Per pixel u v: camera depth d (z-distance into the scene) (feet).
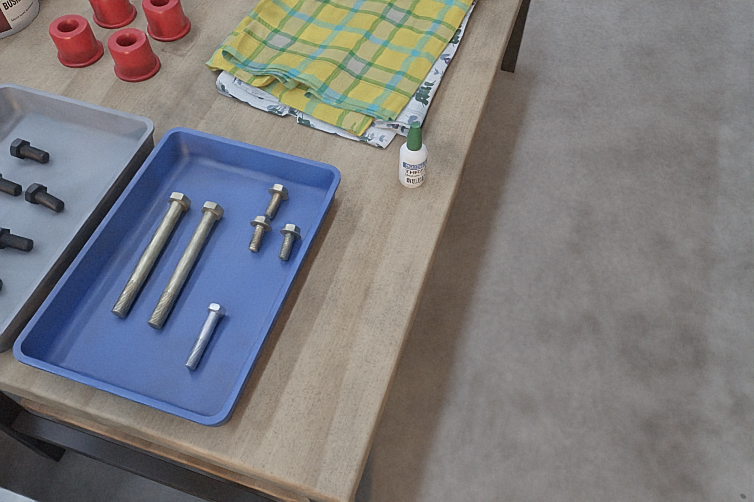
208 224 1.934
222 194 2.059
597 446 4.024
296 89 2.284
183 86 2.360
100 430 3.378
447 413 4.147
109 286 1.868
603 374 4.292
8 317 1.695
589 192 5.170
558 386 4.246
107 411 1.668
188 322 1.800
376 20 2.458
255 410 1.666
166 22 2.445
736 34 6.255
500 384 4.256
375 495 3.866
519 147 5.451
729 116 5.635
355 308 1.833
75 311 1.809
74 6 2.629
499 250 4.859
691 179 5.238
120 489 3.899
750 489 3.878
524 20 5.498
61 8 2.621
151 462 3.341
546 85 5.880
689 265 4.772
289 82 2.251
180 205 1.975
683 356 4.363
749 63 6.018
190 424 1.646
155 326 1.769
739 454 3.994
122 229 1.935
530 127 5.583
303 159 2.002
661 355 4.367
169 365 1.728
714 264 4.776
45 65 2.427
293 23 2.465
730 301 4.600
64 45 2.346
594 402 4.184
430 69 2.330
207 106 2.300
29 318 1.782
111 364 1.731
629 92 5.818
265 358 1.747
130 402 1.681
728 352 4.378
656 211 5.057
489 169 5.315
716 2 6.538
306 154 2.168
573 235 4.933
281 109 2.269
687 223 4.989
